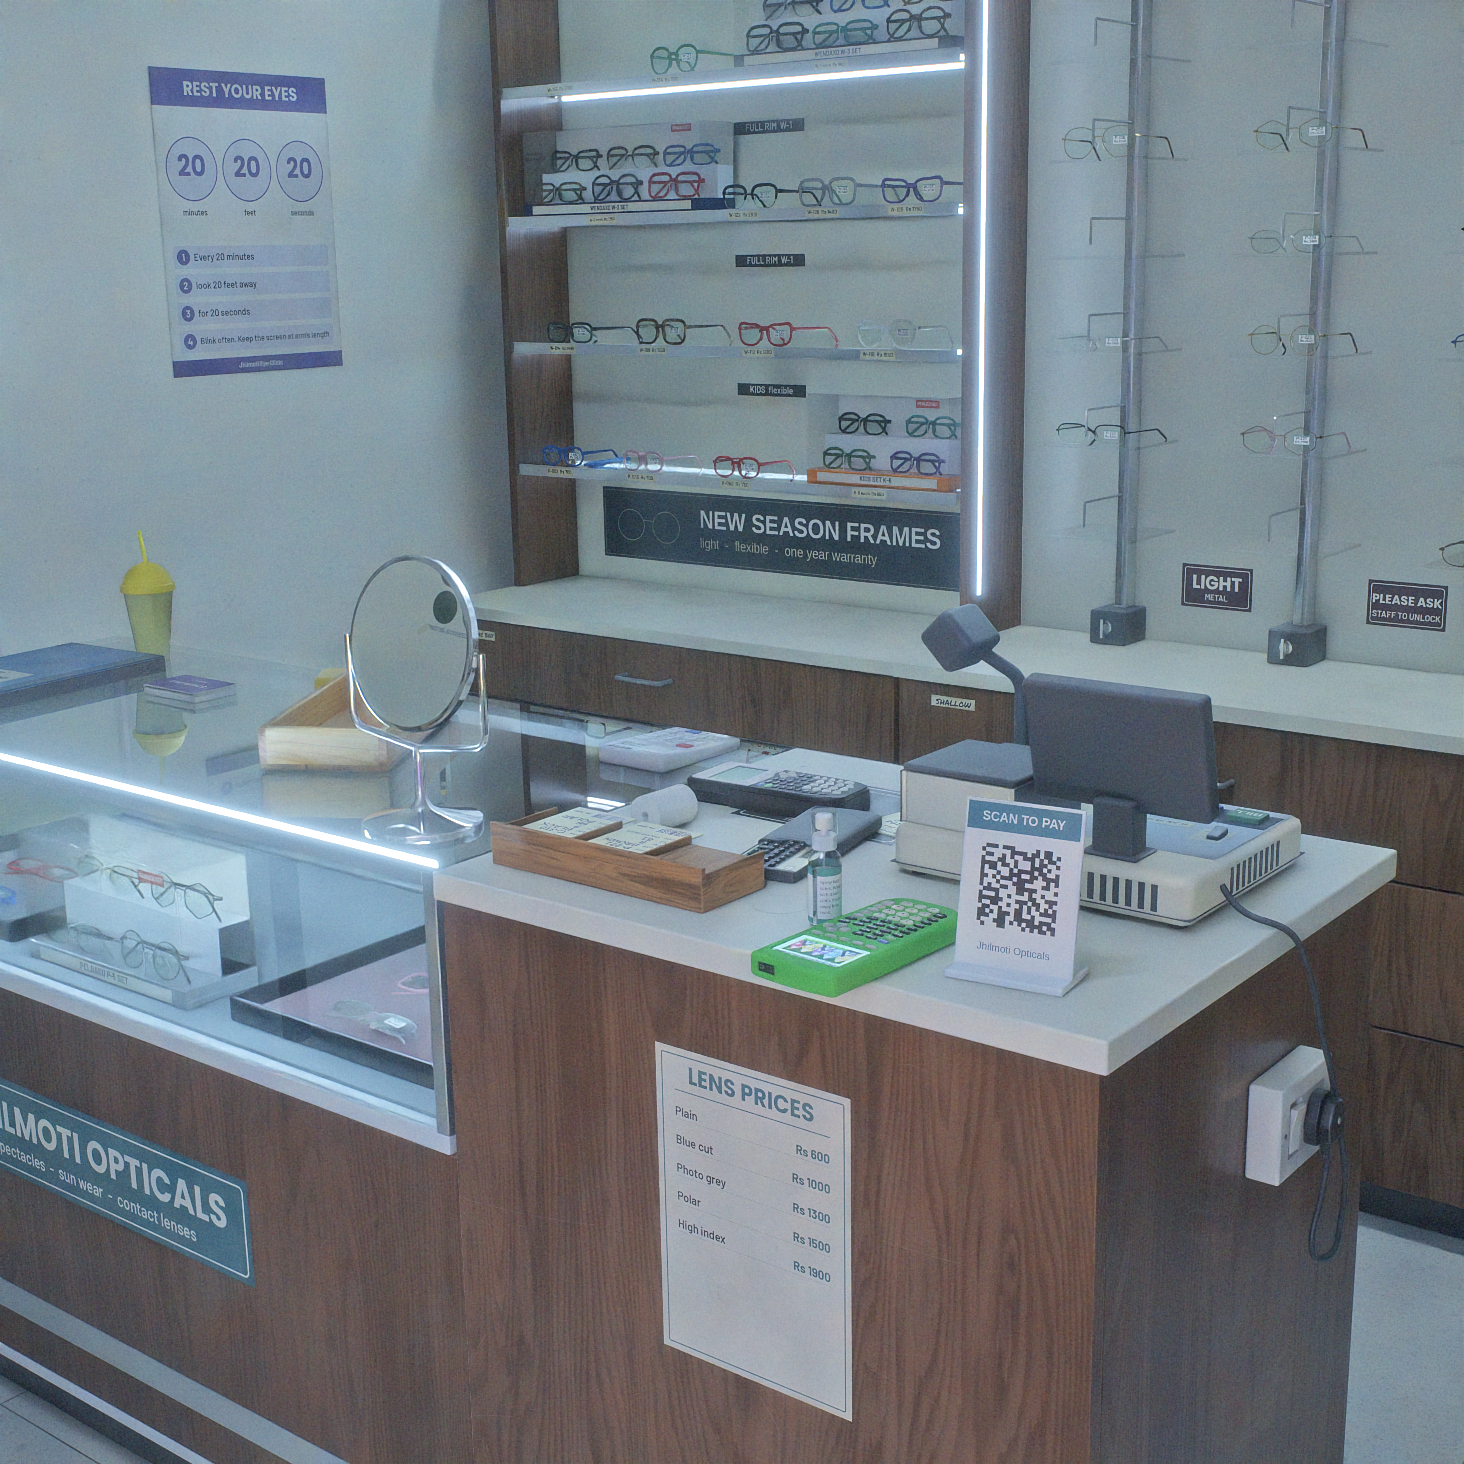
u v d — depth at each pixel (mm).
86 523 3509
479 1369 2004
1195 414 3384
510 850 1882
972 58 3313
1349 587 3275
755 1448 1778
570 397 4259
